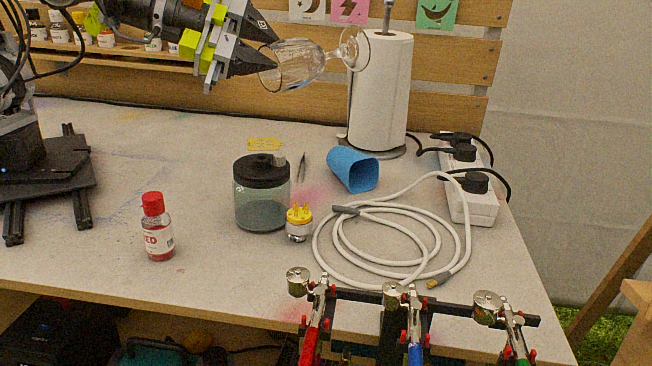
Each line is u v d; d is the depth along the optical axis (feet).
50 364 2.858
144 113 3.438
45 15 3.384
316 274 1.863
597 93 3.730
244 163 2.071
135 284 1.750
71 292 1.717
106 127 3.148
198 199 2.347
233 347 3.734
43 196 2.287
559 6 3.460
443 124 3.341
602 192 4.149
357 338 1.609
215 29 1.793
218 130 3.214
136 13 1.742
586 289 4.706
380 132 2.878
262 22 1.962
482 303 1.286
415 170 2.805
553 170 4.118
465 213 2.167
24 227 2.042
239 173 1.979
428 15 2.987
